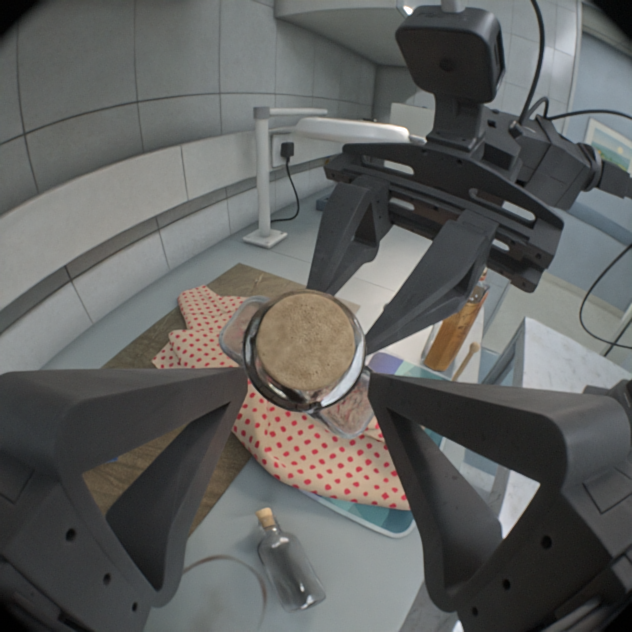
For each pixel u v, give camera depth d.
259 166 0.543
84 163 0.303
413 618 0.492
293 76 0.609
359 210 0.141
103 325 0.426
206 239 0.622
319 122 0.358
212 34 0.353
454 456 0.291
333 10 0.386
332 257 0.140
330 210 0.145
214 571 0.191
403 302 0.118
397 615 0.162
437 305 0.134
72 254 0.316
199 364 0.352
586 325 1.929
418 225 0.164
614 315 2.094
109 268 0.424
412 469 0.062
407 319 0.120
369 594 0.181
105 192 0.327
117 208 0.357
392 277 0.570
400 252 0.658
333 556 0.212
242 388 0.092
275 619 0.161
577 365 0.454
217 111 0.479
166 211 0.492
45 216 0.255
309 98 0.715
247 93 0.518
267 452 0.267
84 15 0.149
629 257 1.715
